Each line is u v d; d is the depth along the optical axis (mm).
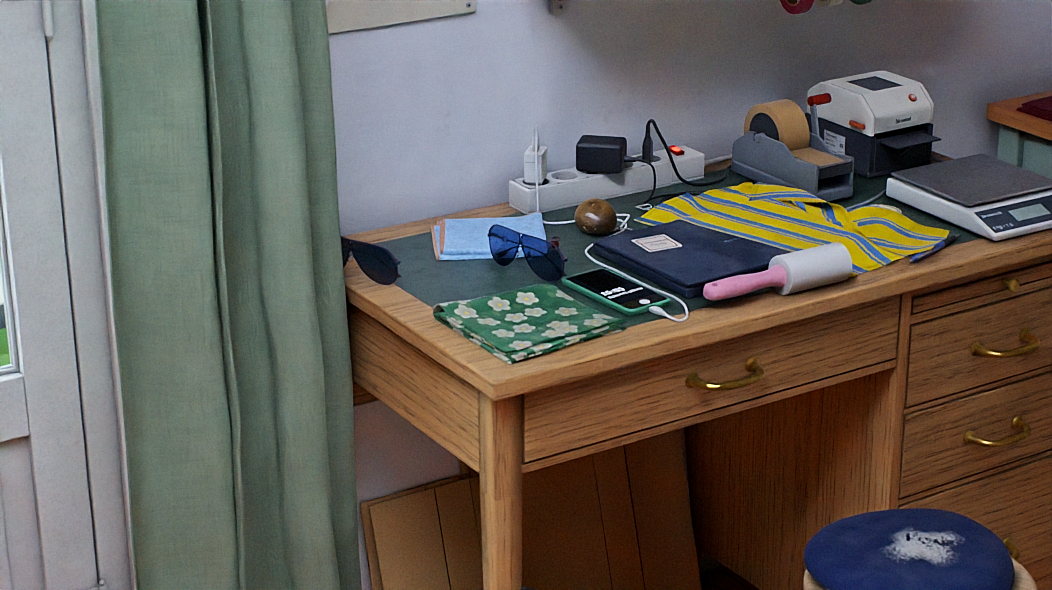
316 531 2737
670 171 3094
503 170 3047
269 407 2732
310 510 2724
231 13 2528
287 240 2575
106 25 2446
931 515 2645
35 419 2770
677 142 3207
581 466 3183
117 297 2547
